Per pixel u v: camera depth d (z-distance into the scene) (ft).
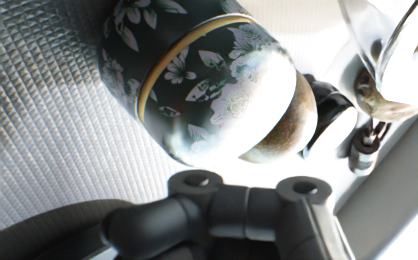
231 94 0.964
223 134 1.016
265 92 1.021
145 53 0.969
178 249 0.552
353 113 1.774
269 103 1.051
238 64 0.956
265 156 1.365
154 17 0.977
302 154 1.748
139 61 0.974
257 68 0.979
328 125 1.699
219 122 0.987
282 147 1.347
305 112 1.344
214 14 0.996
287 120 1.318
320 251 0.460
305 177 0.570
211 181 0.548
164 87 0.957
